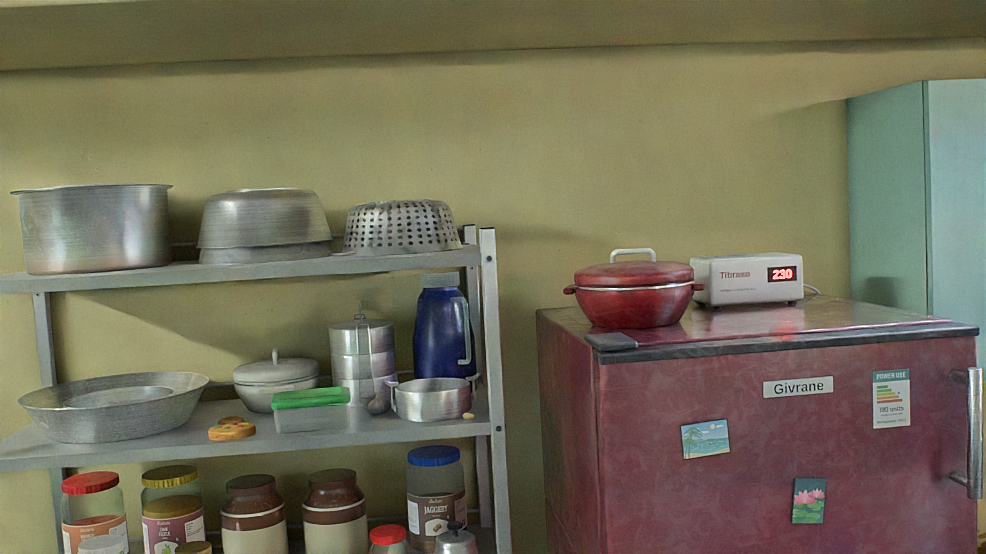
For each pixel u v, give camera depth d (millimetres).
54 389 1753
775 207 2025
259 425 1655
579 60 1950
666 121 1982
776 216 2026
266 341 1914
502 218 1955
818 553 1363
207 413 1781
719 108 1994
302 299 1917
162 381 1845
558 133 1956
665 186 1992
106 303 1870
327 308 1925
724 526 1342
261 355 1915
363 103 1903
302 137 1894
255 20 1496
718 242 2015
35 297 1825
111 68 1839
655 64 1970
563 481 1672
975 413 1312
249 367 1764
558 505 1744
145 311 1881
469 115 1931
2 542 1879
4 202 1832
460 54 1920
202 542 1650
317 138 1897
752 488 1343
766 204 2022
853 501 1363
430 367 1812
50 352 1840
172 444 1543
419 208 1664
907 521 1377
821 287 2051
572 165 1964
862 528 1368
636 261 1586
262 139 1884
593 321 1566
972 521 1390
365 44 1770
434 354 1806
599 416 1331
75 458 1510
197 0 1335
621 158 1976
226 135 1875
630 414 1312
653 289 1484
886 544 1375
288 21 1519
